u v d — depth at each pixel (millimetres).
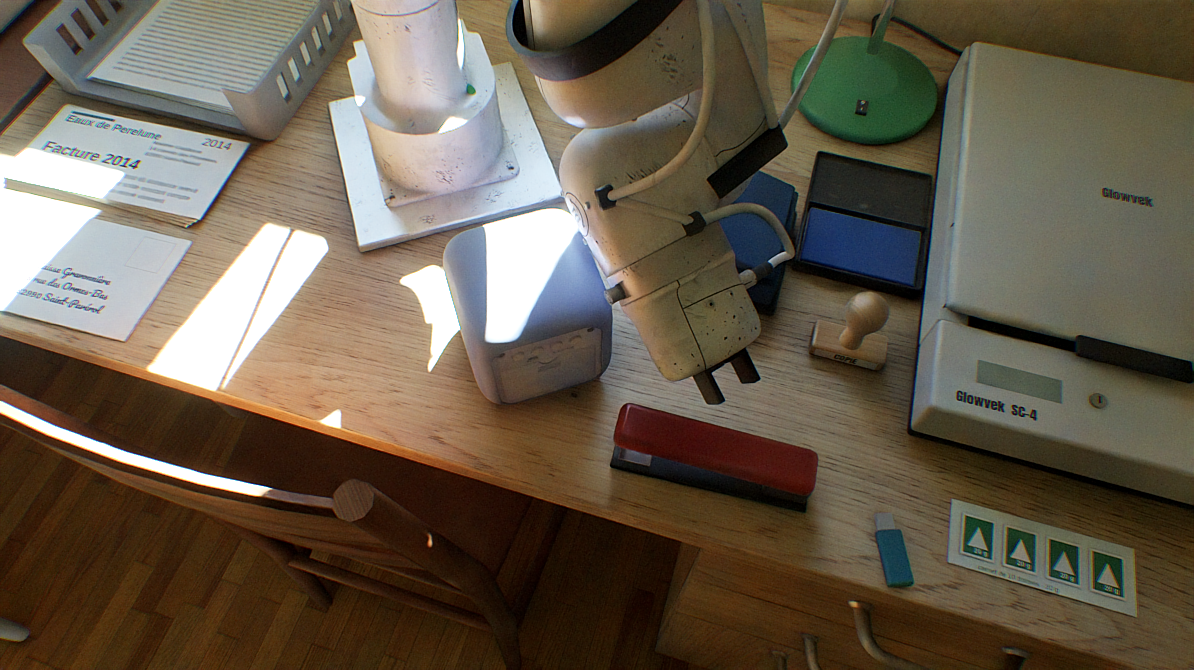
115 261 670
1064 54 814
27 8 879
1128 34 776
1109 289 571
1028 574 533
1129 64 802
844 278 651
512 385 559
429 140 637
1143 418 532
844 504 560
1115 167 632
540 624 1242
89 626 1243
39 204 706
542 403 602
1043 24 794
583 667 1209
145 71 782
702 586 747
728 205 473
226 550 1304
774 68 794
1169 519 553
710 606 811
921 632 654
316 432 915
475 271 528
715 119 426
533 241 540
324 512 464
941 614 530
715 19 363
